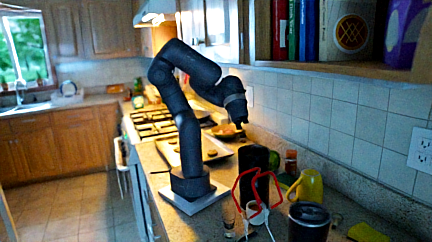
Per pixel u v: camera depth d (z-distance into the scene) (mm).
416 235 687
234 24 830
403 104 672
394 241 678
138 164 1589
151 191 1027
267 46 819
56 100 3149
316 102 990
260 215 770
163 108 2446
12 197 2808
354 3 604
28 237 2150
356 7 609
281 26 739
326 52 612
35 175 3002
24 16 3117
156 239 1578
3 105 3127
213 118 1816
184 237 763
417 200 678
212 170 1163
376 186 778
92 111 3062
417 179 669
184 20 1299
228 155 1221
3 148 2804
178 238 761
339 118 899
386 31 523
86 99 3209
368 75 448
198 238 756
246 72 1446
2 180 2881
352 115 844
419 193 671
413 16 414
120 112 3206
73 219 2393
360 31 632
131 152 1555
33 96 3203
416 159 657
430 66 355
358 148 841
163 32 2168
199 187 915
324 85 939
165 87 942
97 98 3223
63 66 3343
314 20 645
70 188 2971
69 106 2930
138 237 2129
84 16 3007
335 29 603
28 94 3268
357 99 815
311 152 1043
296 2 681
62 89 3242
